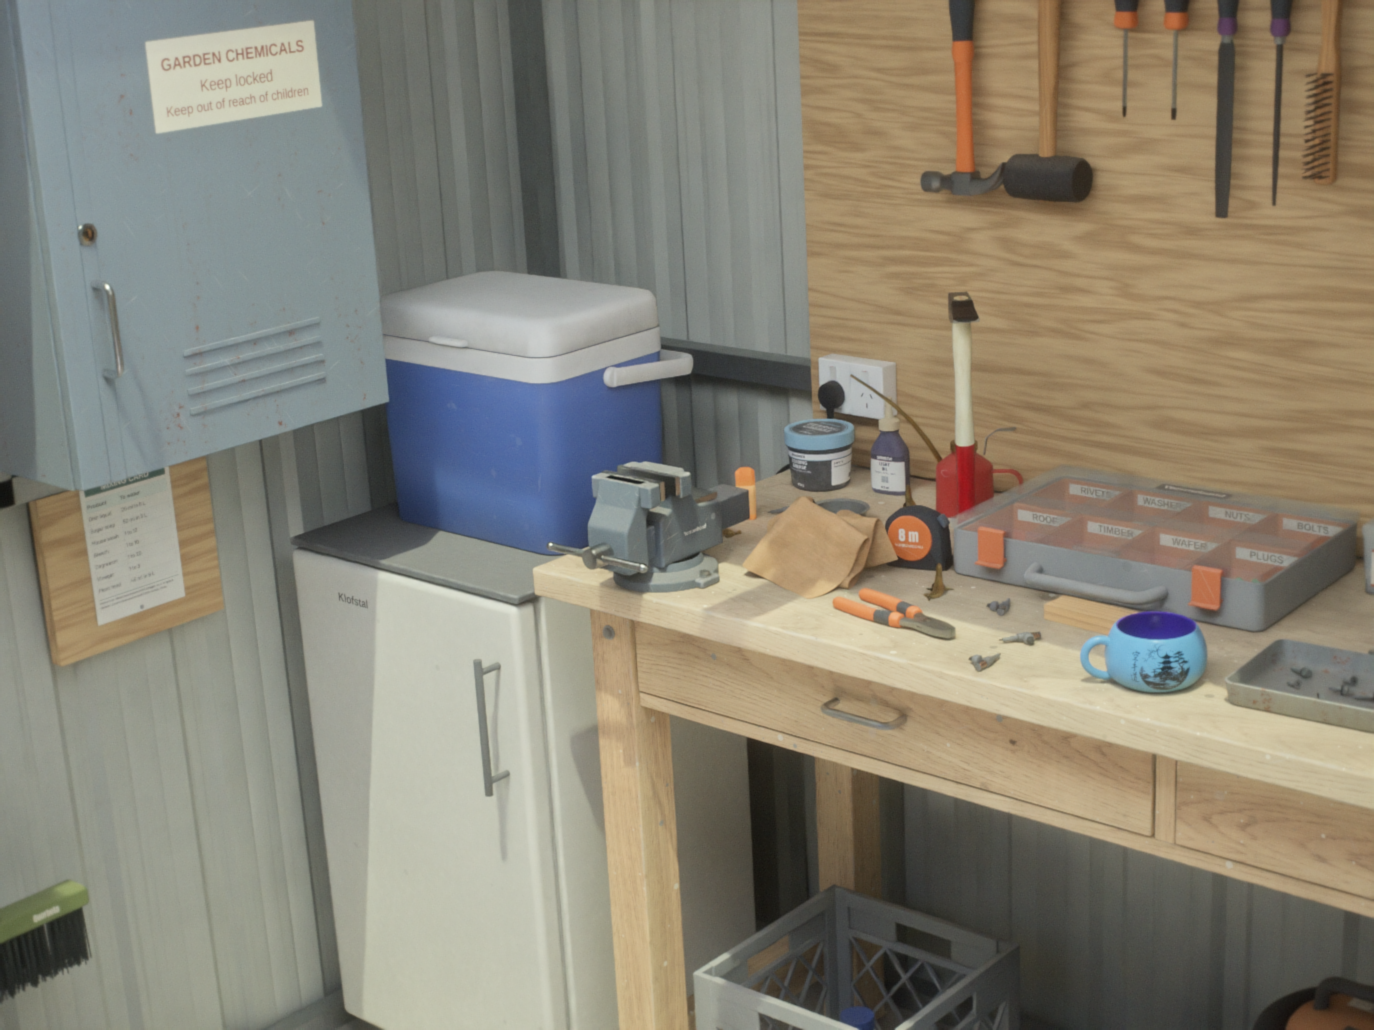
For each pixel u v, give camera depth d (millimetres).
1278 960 3017
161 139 2647
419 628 3066
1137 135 2768
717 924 3369
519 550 3105
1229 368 2767
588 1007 3167
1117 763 2377
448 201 3465
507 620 2933
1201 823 2324
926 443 2973
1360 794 2120
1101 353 2889
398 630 3099
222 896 3343
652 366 3113
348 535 3216
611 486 2704
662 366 3128
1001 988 3057
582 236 3571
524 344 2980
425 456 3188
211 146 2704
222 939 3357
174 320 2705
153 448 2712
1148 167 2770
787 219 3256
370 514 3313
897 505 3028
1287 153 2637
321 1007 3483
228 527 3223
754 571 2753
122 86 2593
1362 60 2543
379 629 3128
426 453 3185
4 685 2975
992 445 3047
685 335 3475
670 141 3389
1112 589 2544
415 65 3350
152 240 2661
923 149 2994
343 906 3377
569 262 3592
